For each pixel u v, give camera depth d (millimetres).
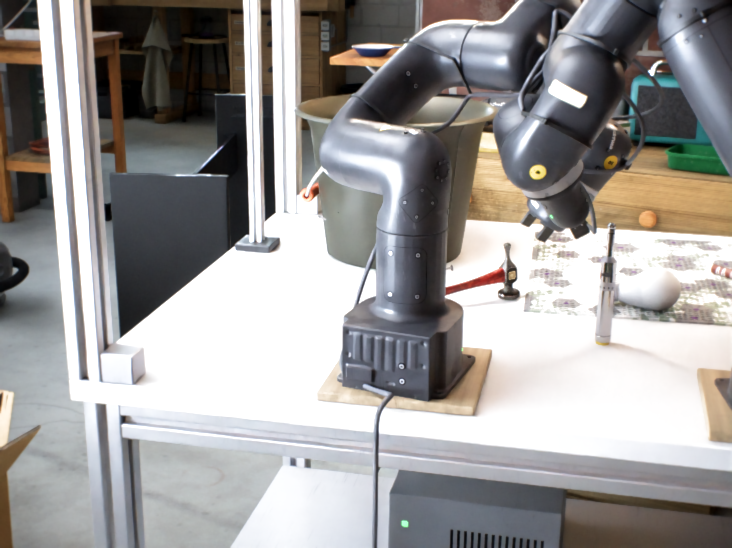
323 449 1203
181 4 6913
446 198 1168
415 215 1151
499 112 1217
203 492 2487
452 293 1486
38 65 7429
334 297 1528
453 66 1277
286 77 1915
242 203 4015
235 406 1200
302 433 1203
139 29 7763
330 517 1935
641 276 1464
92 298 1200
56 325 3530
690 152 2214
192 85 7647
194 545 2272
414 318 1186
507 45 1222
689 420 1150
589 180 1419
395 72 1271
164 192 2612
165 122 7253
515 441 1137
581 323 1434
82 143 1147
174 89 7831
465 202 1671
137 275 2681
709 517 1947
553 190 1223
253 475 2567
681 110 2299
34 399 2972
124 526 1296
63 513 2392
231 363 1290
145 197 2618
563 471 1153
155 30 7055
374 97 1250
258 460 2640
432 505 1540
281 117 1930
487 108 1704
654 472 1123
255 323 1423
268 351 1328
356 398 1177
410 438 1175
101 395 1236
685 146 2214
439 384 1177
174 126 7159
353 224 1636
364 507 1970
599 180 1424
